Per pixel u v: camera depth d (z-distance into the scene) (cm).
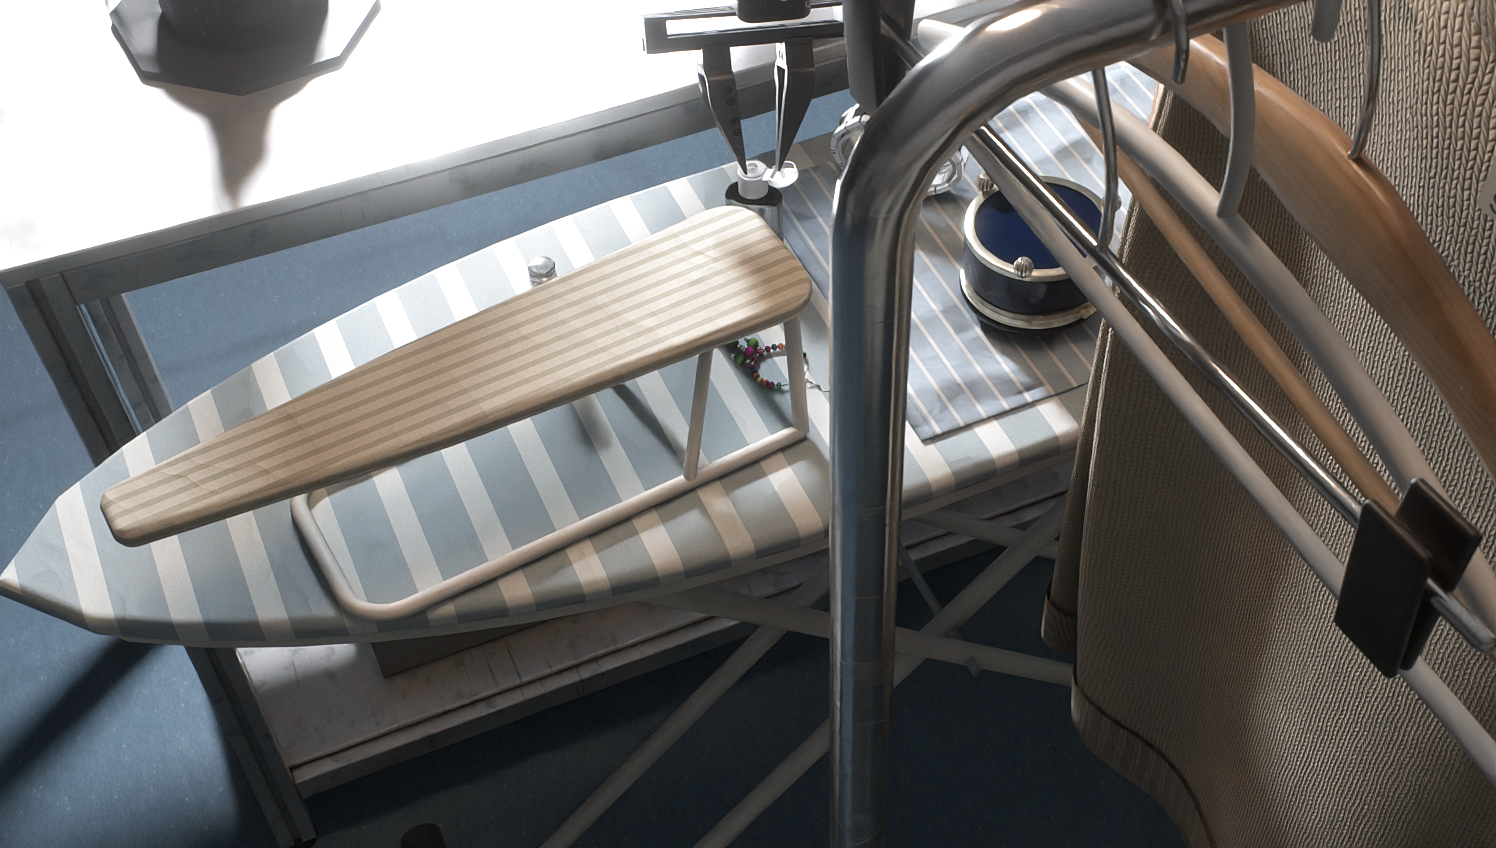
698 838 208.2
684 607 138.1
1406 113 70.4
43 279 139.5
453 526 124.5
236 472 112.2
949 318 135.6
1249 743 102.7
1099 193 144.0
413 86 150.8
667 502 125.3
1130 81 152.7
